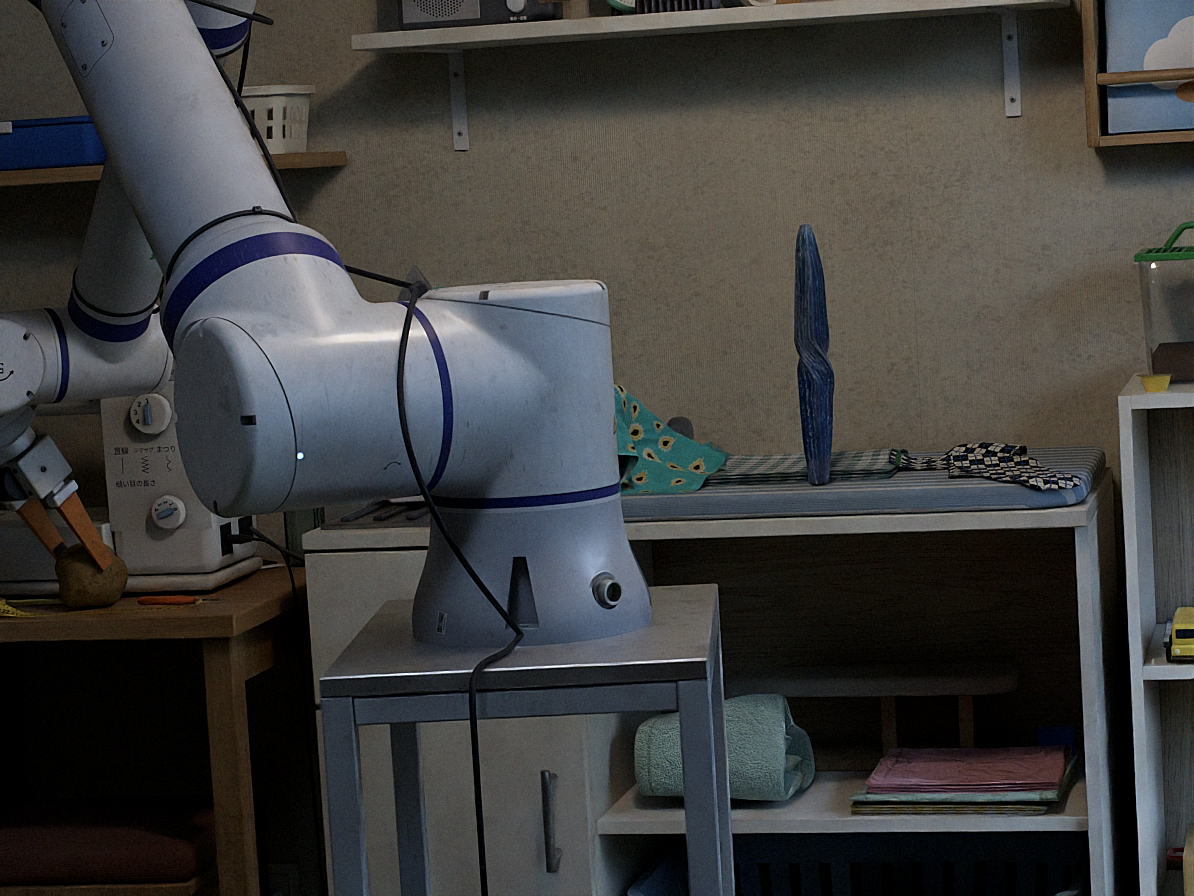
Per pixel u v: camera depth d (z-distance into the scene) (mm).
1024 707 3583
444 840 3357
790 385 3634
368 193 3727
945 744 3590
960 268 3574
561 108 3661
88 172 3624
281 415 2352
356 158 3726
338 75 3720
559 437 2472
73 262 3823
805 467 3393
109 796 3888
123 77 2604
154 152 2553
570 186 3669
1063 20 3517
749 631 3648
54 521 3526
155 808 3581
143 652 3857
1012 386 3574
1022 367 3569
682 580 3660
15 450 3307
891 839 3612
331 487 2404
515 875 3343
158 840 3407
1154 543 3524
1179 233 3431
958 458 3356
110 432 3465
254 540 3479
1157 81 3424
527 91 3669
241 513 2395
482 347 2447
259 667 3419
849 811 3319
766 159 3612
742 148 3617
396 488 2444
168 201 2525
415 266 3430
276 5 3728
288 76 3734
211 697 3319
